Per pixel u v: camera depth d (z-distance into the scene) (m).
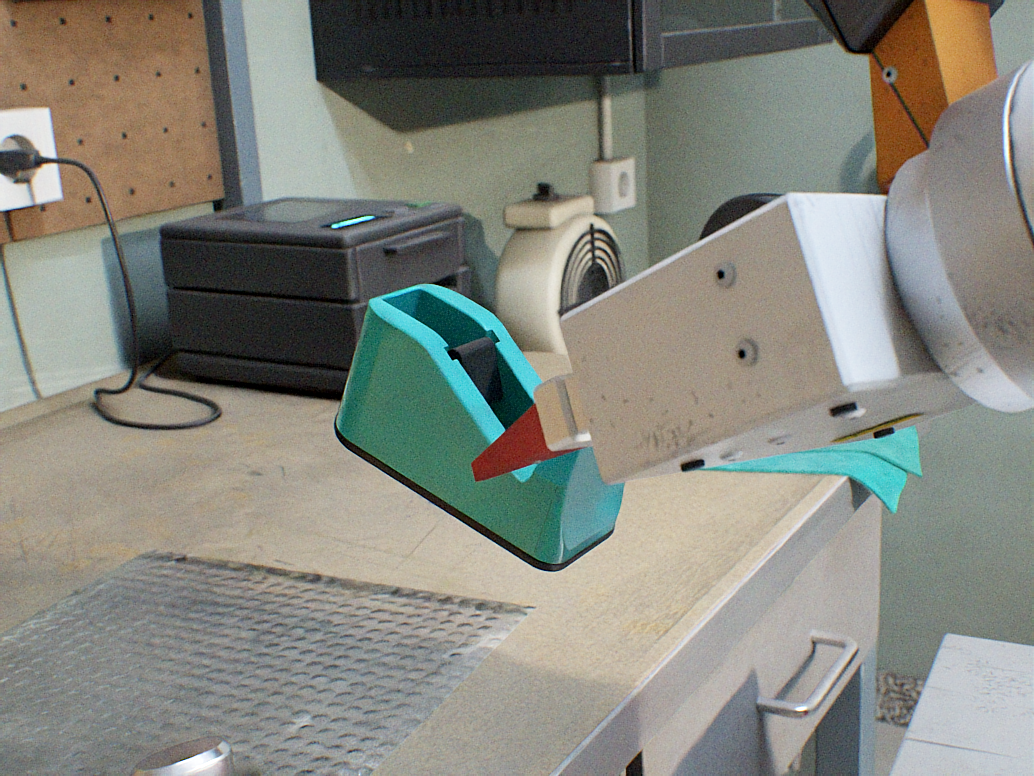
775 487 0.866
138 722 0.613
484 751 0.576
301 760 0.576
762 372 0.285
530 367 0.445
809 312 0.274
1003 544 2.036
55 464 0.982
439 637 0.682
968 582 2.081
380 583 0.750
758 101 2.038
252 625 0.706
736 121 2.065
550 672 0.641
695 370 0.299
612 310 0.317
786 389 0.280
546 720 0.598
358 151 1.515
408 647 0.673
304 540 0.817
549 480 0.402
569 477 0.400
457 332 0.447
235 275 1.117
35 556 0.813
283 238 1.080
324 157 1.465
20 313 1.139
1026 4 1.814
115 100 1.177
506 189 1.799
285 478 0.928
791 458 0.910
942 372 0.291
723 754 0.776
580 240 1.489
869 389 0.274
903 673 2.180
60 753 0.591
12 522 0.871
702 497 0.855
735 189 2.096
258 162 1.310
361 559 0.784
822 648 0.927
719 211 0.328
